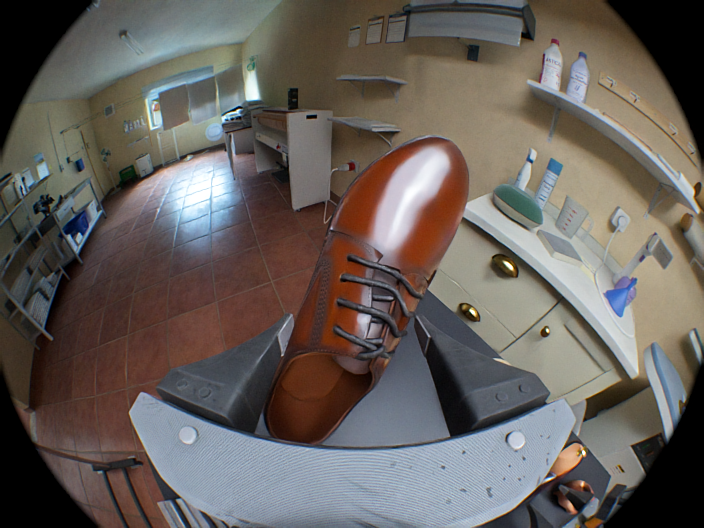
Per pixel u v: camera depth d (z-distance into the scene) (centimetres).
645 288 24.9
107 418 41.3
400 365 37.9
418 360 38.6
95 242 150.5
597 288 33.7
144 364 78.9
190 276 134.3
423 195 13.7
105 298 101.2
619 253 37.9
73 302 83.0
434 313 47.1
